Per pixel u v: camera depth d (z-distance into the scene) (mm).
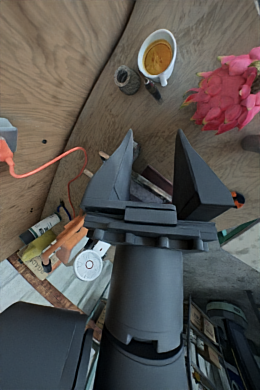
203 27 146
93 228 69
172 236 59
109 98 257
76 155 384
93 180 77
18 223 623
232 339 1294
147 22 167
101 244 434
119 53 204
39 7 122
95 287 1656
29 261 764
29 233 499
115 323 56
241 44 140
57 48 154
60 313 62
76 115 317
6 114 180
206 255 1417
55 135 324
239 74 105
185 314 1800
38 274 756
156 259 68
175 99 208
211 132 207
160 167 283
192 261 1566
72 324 56
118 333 53
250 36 135
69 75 204
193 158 77
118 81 200
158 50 157
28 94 181
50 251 244
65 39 152
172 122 229
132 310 56
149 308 55
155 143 263
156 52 159
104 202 67
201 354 1650
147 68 175
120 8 164
